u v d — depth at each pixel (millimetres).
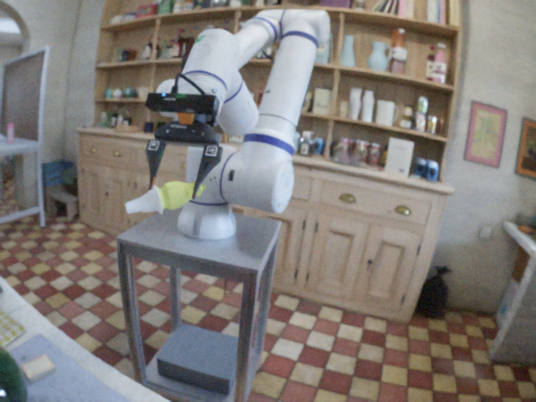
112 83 2798
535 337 1383
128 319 1017
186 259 903
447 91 1808
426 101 1798
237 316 1918
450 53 1780
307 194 2043
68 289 1817
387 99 2021
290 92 962
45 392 355
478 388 1310
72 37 2902
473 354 1609
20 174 2823
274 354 1620
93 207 2814
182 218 1033
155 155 546
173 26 2438
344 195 1953
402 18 1660
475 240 2011
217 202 1007
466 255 2056
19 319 496
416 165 1868
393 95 2000
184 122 547
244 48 911
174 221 1128
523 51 1566
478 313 2083
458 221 2035
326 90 2020
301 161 1979
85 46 2877
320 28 989
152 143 554
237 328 1801
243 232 1114
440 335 1832
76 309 1647
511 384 1280
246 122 745
